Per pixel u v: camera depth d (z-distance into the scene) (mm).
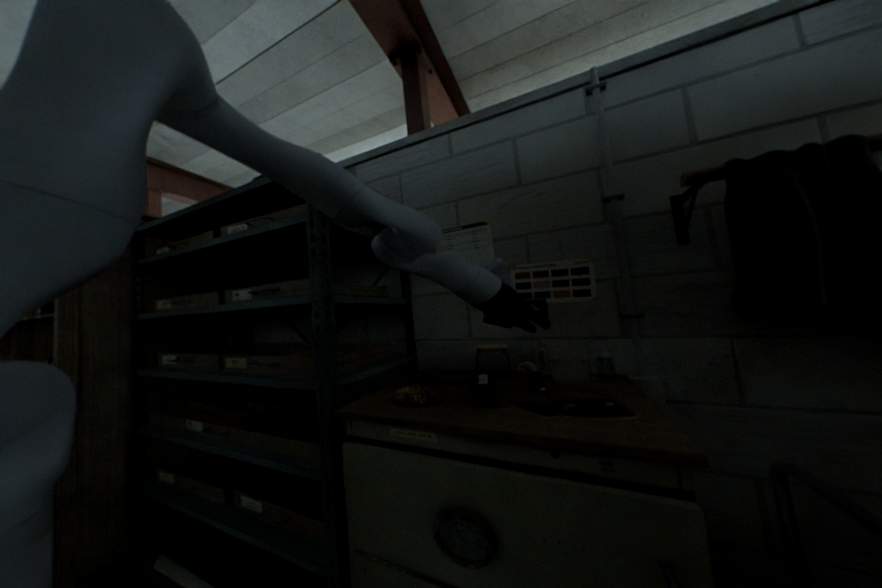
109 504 1016
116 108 210
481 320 944
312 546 688
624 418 470
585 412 484
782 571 632
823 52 636
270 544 702
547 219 870
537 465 446
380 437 572
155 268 1141
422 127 1103
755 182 562
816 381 621
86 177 205
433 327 1018
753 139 680
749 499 659
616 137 801
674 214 733
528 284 882
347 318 1175
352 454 577
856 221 501
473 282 406
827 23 635
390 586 518
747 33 692
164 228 1114
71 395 245
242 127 303
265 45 1292
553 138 872
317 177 299
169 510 1160
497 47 1363
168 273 1254
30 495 212
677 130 743
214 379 829
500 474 451
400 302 986
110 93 207
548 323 507
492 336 927
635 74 787
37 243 193
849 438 599
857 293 485
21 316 197
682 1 1200
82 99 200
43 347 1084
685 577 352
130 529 1055
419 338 1040
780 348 647
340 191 310
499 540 448
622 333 777
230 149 302
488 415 518
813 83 641
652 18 1264
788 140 655
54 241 199
